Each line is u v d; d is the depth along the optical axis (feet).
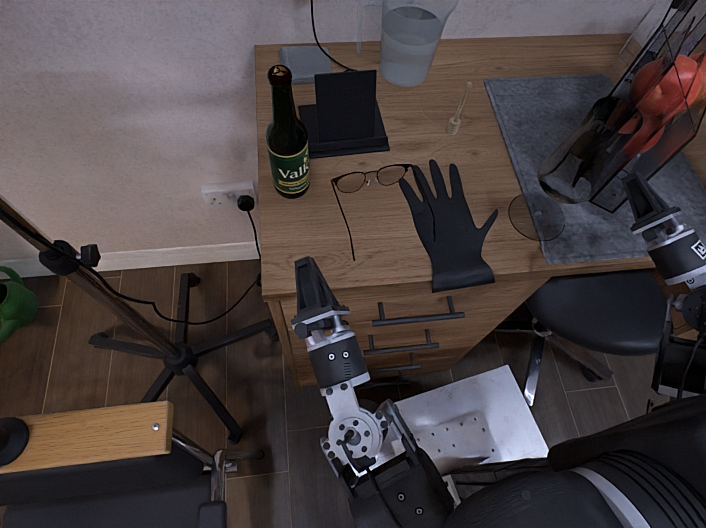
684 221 2.434
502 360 5.077
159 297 5.192
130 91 3.113
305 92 2.733
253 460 4.472
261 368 4.888
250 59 2.996
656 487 0.896
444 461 3.102
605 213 2.429
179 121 3.413
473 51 2.988
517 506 0.871
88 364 4.806
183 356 4.461
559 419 4.816
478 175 2.517
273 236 2.268
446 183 2.479
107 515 2.843
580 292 3.723
